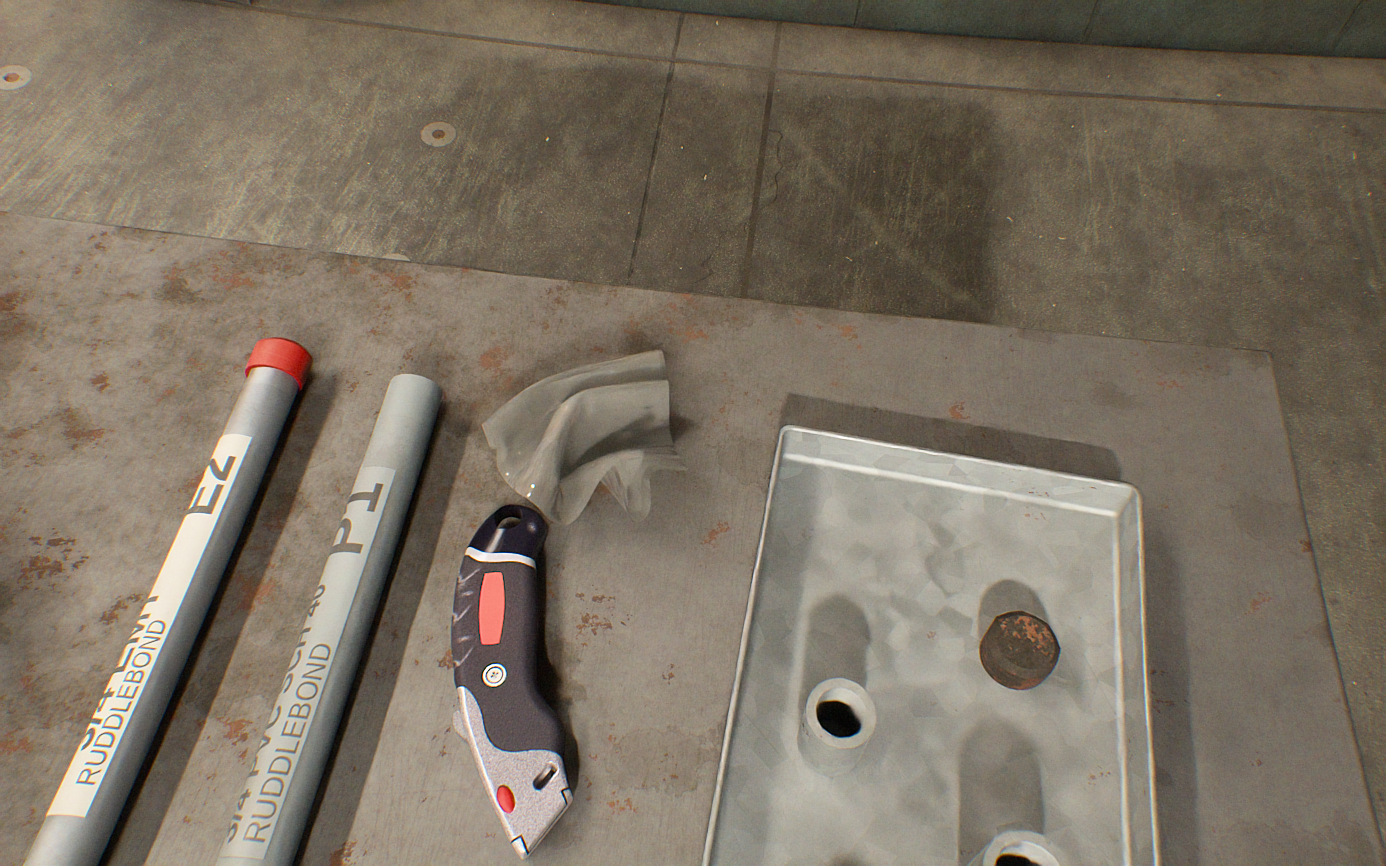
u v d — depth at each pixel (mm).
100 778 452
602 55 2036
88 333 595
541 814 453
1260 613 522
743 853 457
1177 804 476
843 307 1732
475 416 572
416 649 504
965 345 602
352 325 602
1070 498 542
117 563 526
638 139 1924
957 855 459
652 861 458
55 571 523
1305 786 482
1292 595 528
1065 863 419
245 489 526
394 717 488
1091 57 2047
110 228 634
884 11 2049
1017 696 495
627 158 1899
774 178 1880
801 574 524
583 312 610
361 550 501
